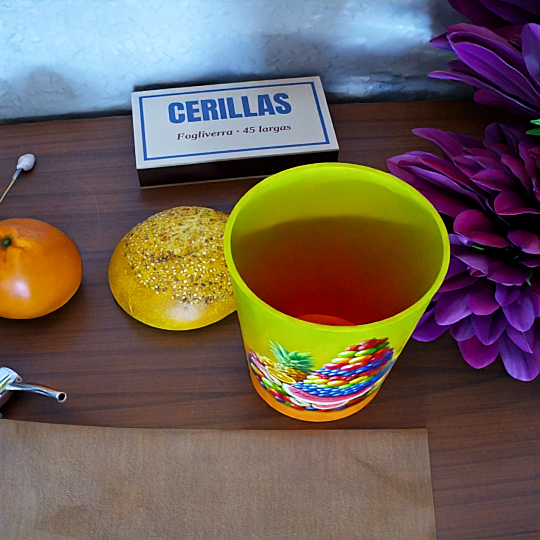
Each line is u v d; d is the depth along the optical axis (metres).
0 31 0.453
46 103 0.513
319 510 0.385
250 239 0.348
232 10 0.455
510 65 0.348
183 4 0.448
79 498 0.387
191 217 0.432
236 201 0.479
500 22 0.430
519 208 0.334
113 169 0.492
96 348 0.430
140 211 0.475
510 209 0.333
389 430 0.405
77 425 0.401
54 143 0.502
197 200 0.479
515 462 0.397
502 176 0.352
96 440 0.399
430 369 0.424
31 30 0.455
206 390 0.418
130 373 0.423
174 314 0.416
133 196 0.481
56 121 0.512
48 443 0.393
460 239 0.403
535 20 0.385
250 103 0.490
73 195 0.482
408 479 0.392
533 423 0.408
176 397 0.416
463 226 0.339
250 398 0.416
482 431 0.406
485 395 0.416
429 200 0.350
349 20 0.468
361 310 0.419
